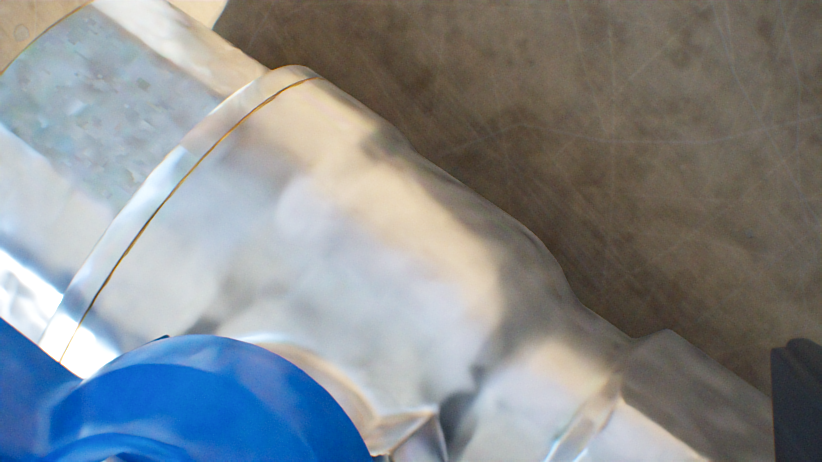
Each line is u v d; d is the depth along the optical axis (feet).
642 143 0.466
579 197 0.474
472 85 0.480
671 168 0.464
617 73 0.466
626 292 0.473
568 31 0.469
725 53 0.456
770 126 0.454
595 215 0.473
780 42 0.450
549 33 0.471
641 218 0.469
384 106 0.489
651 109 0.464
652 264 0.469
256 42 0.499
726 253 0.462
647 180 0.467
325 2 0.491
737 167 0.458
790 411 0.341
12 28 0.526
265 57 0.499
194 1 0.504
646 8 0.461
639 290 0.471
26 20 0.524
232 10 0.501
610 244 0.472
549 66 0.472
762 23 0.451
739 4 0.453
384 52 0.487
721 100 0.458
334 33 0.491
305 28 0.494
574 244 0.476
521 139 0.477
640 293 0.471
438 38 0.481
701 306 0.466
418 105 0.486
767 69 0.452
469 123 0.481
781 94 0.452
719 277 0.464
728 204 0.460
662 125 0.464
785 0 0.449
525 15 0.472
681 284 0.467
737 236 0.461
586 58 0.468
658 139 0.465
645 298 0.471
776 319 0.460
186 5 0.505
